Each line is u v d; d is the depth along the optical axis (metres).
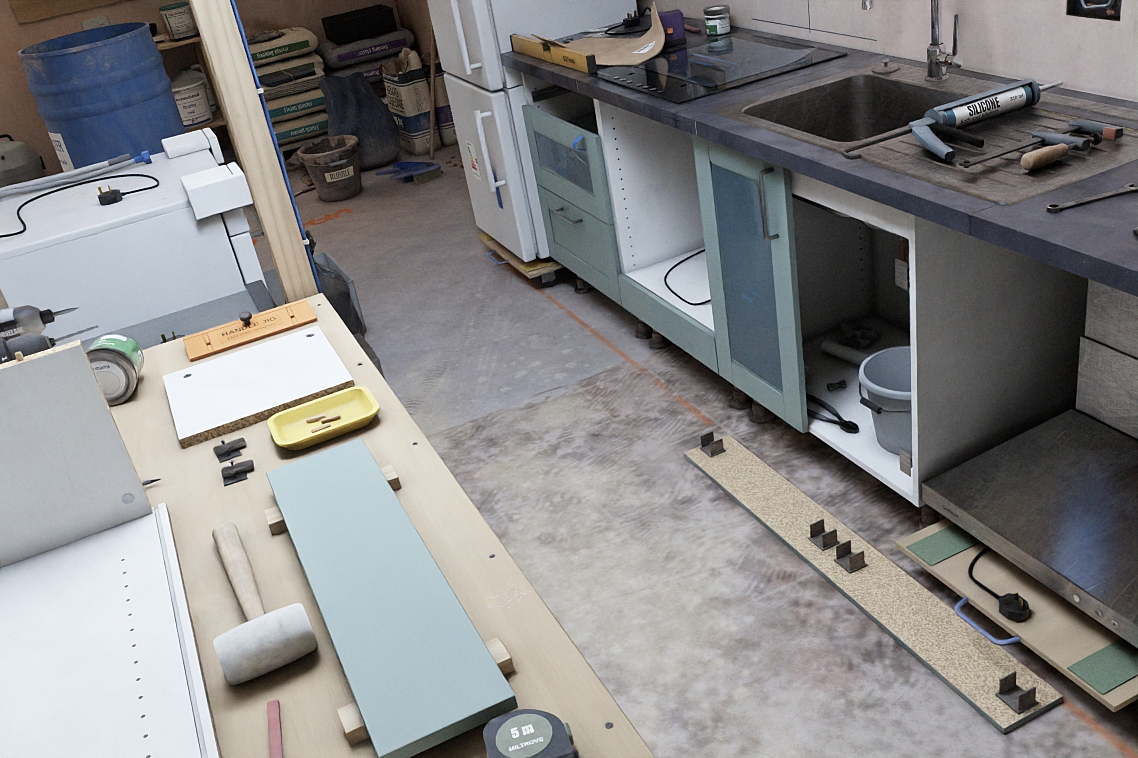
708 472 2.846
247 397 1.748
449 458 3.157
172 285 2.714
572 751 0.963
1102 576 1.954
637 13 3.819
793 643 2.270
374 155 5.936
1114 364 2.037
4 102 6.246
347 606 1.200
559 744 0.972
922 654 2.161
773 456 2.889
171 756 1.068
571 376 3.476
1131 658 1.952
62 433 1.389
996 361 2.282
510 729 0.997
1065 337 2.345
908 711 2.061
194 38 5.998
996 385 2.311
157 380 1.910
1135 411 2.028
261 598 1.300
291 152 6.551
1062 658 1.983
